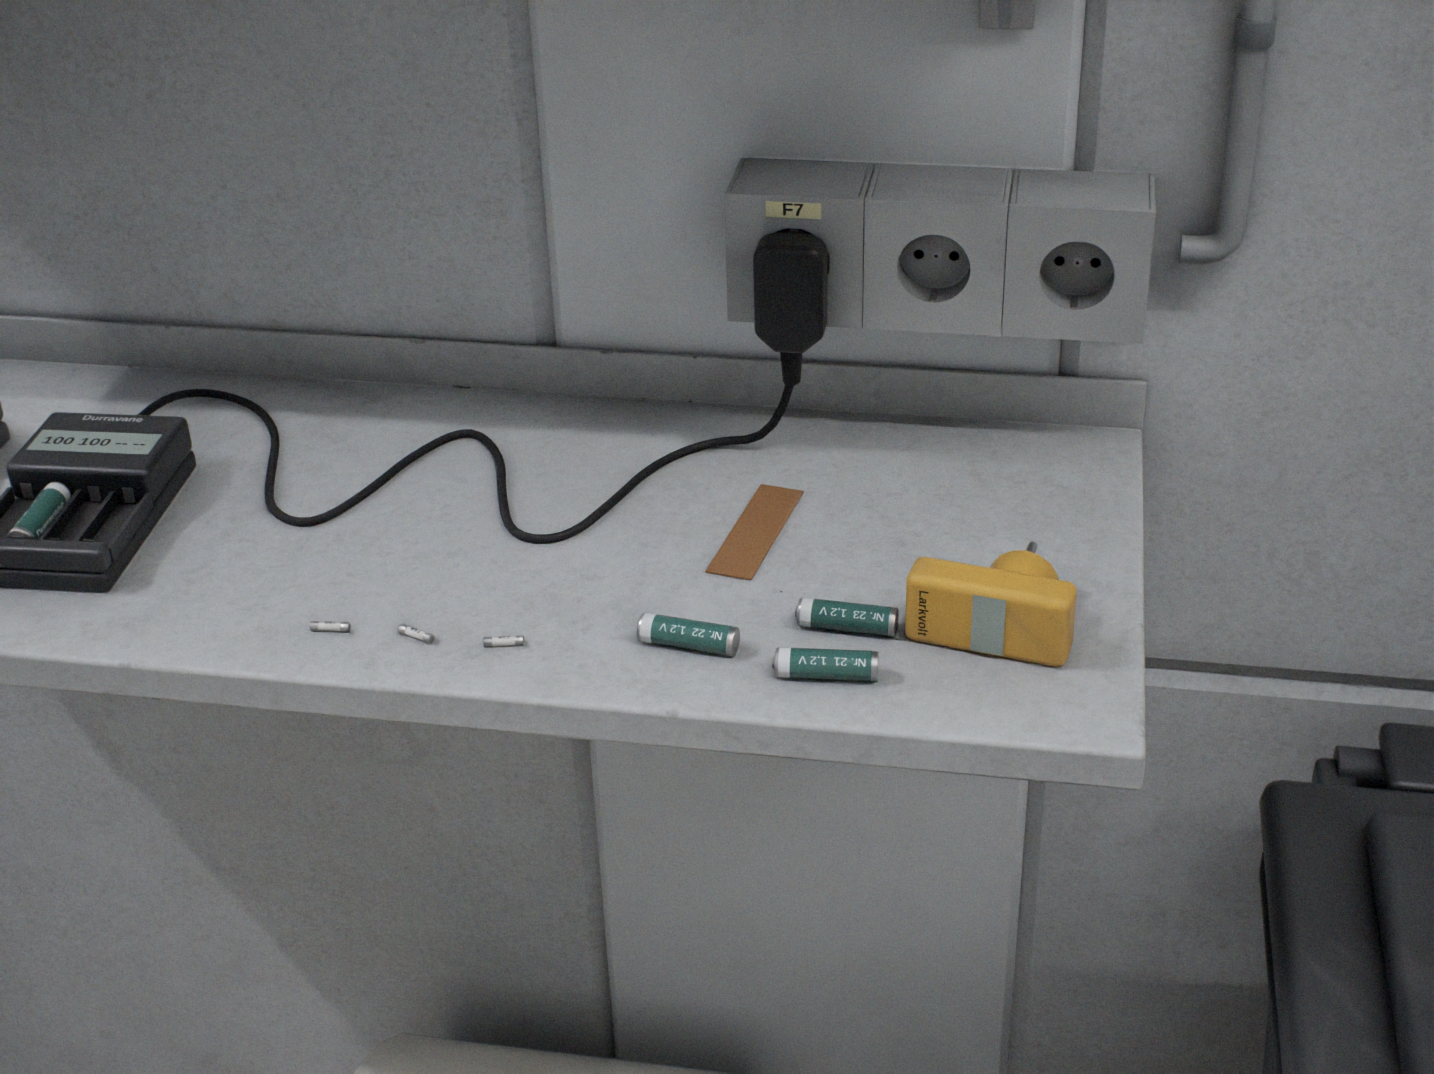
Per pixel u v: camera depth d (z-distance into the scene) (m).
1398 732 1.118
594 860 1.374
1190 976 1.324
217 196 1.136
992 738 0.868
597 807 1.344
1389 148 0.996
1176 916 1.298
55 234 1.170
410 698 0.915
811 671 0.902
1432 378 1.059
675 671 0.918
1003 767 0.873
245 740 1.367
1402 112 0.985
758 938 1.380
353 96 1.086
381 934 1.448
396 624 0.958
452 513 1.045
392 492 1.066
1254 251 1.038
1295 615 1.155
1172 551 1.147
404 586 0.986
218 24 1.077
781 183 1.028
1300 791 1.074
